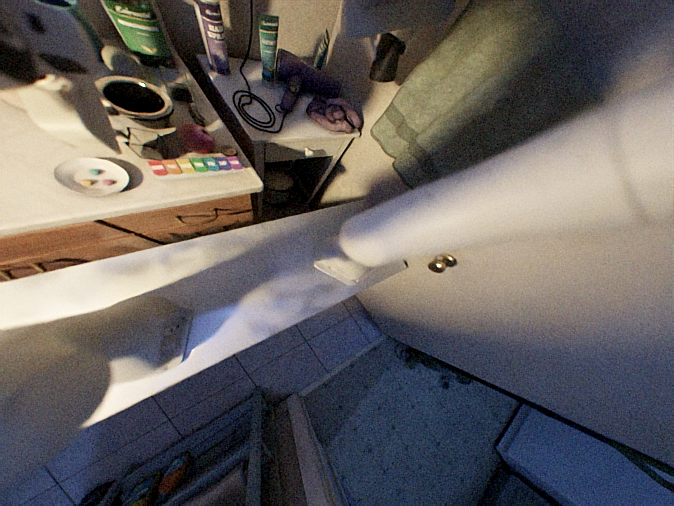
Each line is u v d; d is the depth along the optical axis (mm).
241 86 551
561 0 291
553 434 1557
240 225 790
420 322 918
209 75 521
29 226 328
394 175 701
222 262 474
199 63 529
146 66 445
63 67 212
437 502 1349
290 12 513
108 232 454
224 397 1008
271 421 945
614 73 289
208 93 639
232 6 463
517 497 1411
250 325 470
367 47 540
